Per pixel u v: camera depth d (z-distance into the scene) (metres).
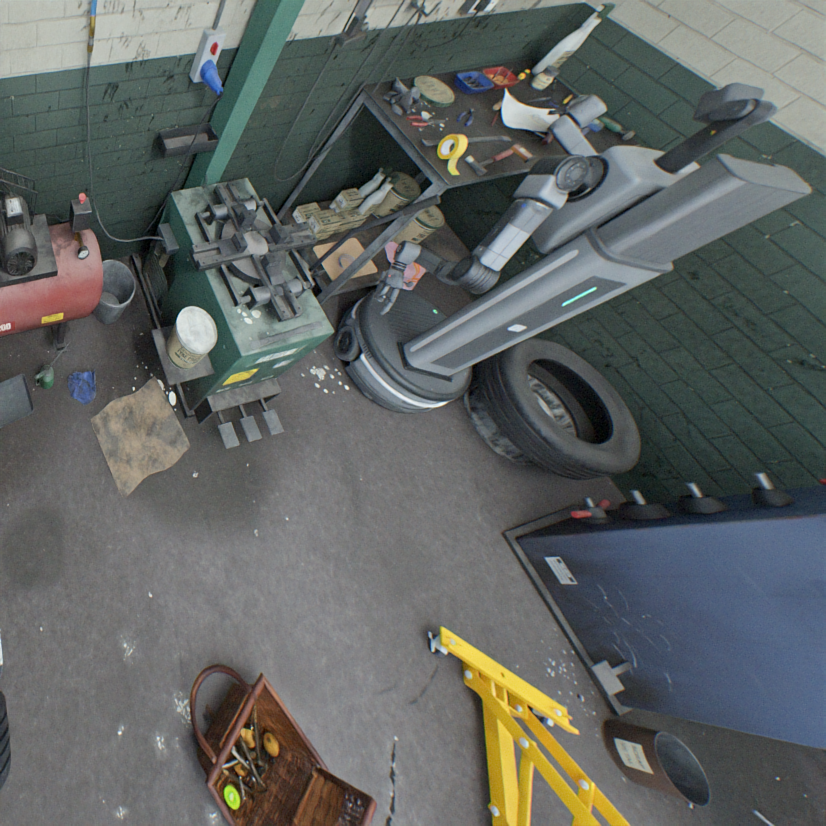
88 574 1.707
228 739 1.306
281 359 1.692
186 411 2.014
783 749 1.516
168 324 2.116
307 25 1.577
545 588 1.721
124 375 2.137
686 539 1.338
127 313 2.317
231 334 1.562
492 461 1.987
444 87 1.854
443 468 1.964
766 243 1.494
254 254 1.636
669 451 1.777
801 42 1.385
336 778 1.197
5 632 1.605
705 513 1.372
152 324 2.289
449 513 1.868
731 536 1.252
